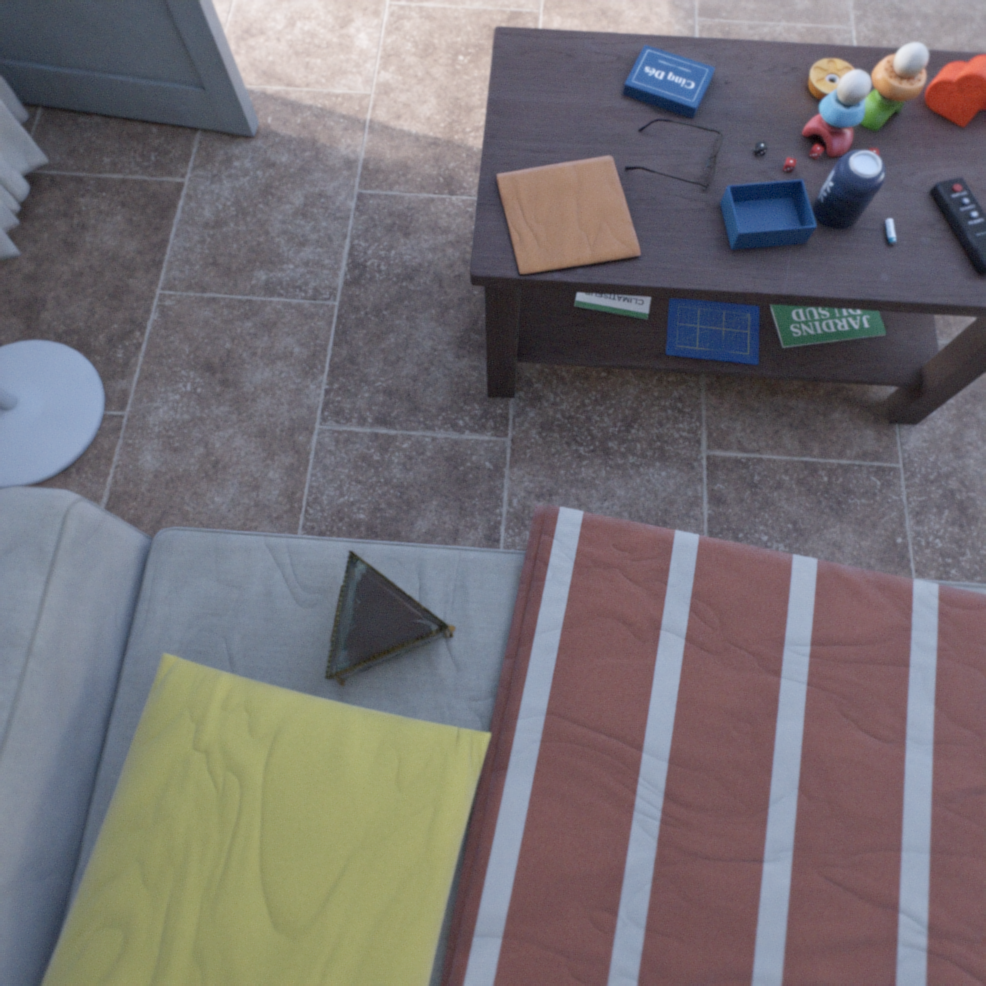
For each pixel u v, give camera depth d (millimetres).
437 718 948
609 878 869
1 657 810
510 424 1556
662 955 844
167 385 1583
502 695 940
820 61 1243
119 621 990
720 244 1151
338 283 1666
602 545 997
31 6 1558
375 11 1935
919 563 1458
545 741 916
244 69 1870
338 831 798
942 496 1503
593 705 931
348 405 1568
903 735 921
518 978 834
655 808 894
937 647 954
